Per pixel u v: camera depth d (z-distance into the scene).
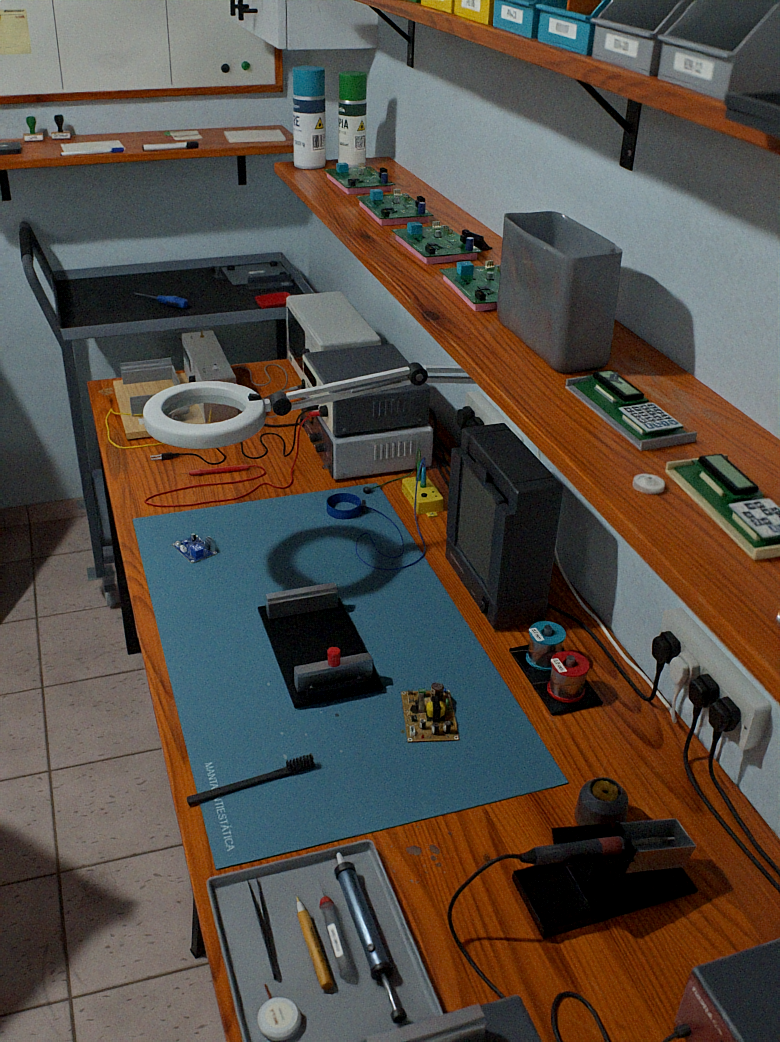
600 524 1.592
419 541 1.800
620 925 1.146
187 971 1.929
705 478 1.052
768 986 0.974
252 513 1.859
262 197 2.939
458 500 1.657
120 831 2.209
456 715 1.428
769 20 0.812
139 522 1.823
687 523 0.996
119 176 2.781
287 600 1.574
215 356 2.169
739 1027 0.938
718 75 0.841
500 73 1.681
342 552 1.761
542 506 1.487
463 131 1.859
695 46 0.855
